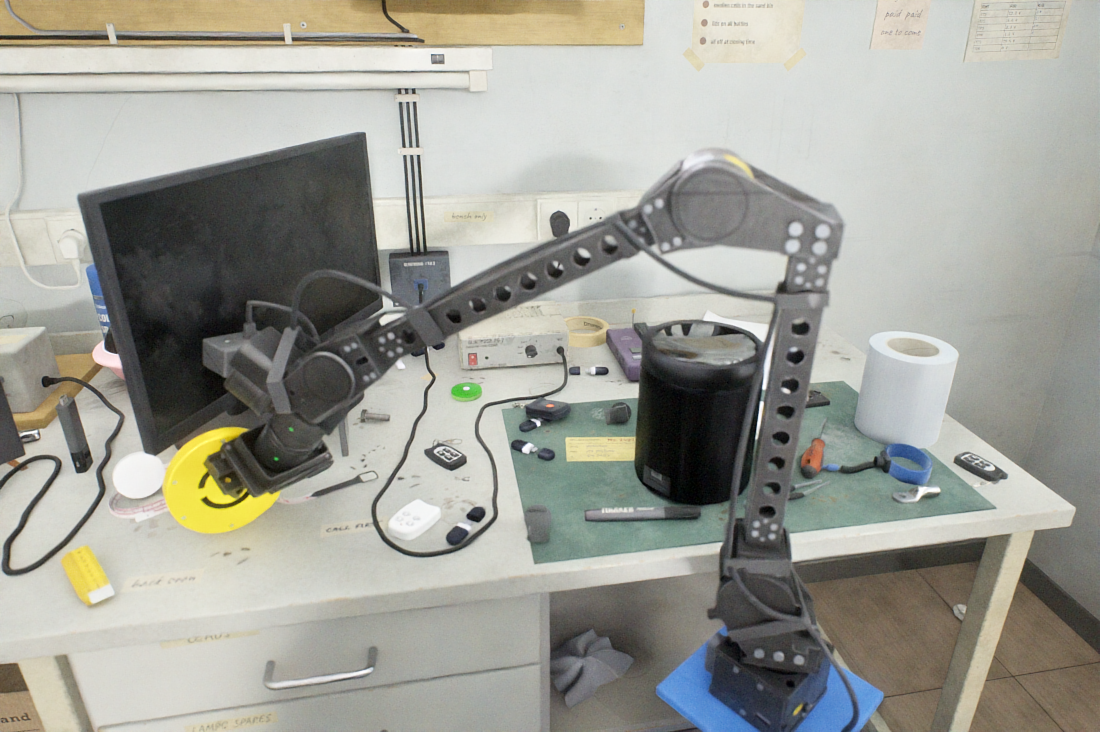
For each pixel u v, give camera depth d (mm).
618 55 1266
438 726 873
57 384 1127
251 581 761
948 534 863
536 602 824
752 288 1499
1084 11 1390
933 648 1666
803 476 941
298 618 739
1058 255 1606
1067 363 1695
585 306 1405
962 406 1730
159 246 779
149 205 760
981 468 943
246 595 742
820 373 1231
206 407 874
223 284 877
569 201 1310
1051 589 1771
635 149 1338
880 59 1354
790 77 1337
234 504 828
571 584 787
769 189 534
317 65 1123
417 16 1168
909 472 921
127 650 748
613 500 891
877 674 1598
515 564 787
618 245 596
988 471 938
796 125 1376
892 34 1337
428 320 660
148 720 794
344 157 1082
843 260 1512
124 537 826
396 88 1221
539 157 1311
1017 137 1471
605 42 1236
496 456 986
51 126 1151
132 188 736
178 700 786
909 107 1403
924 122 1421
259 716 816
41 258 1196
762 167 1397
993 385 1721
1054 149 1498
